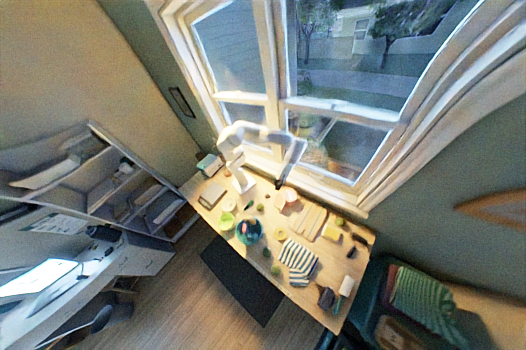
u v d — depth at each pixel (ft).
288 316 3.881
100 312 3.902
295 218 3.106
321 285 2.107
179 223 6.218
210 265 5.279
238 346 3.543
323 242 2.672
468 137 0.845
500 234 1.148
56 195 2.707
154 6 1.652
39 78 2.354
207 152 6.332
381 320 1.952
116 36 2.798
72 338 4.205
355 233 2.533
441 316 1.660
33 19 2.192
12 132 2.382
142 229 4.739
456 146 0.925
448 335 1.552
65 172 2.562
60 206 2.572
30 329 2.765
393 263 2.540
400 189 1.594
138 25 2.229
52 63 2.382
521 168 0.810
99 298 4.372
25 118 2.405
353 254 2.423
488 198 0.974
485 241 1.273
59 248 3.479
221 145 2.185
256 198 3.644
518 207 0.927
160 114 4.498
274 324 3.801
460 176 1.036
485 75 0.656
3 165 2.430
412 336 1.702
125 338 3.946
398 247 2.484
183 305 4.468
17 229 2.854
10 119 2.330
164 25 1.859
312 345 3.302
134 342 3.847
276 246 2.793
